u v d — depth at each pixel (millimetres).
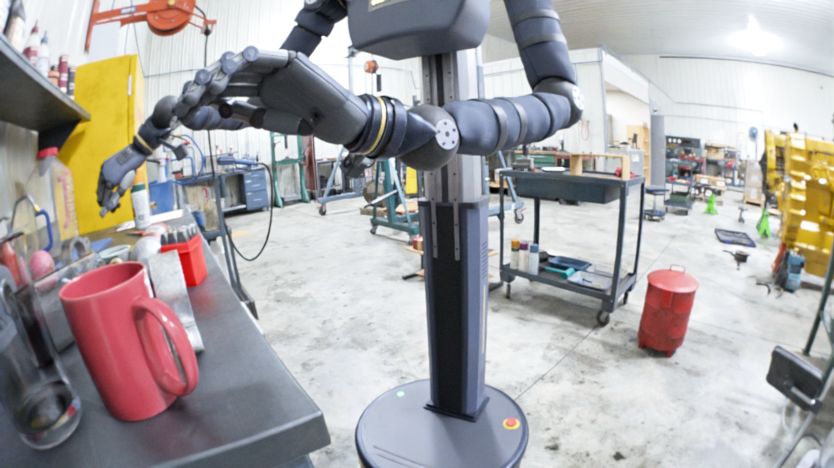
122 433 144
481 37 677
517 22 514
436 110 349
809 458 370
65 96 548
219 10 5535
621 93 8385
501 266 2414
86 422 137
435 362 994
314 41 739
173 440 155
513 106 423
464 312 908
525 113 431
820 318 944
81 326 135
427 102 808
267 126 294
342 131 297
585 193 1836
